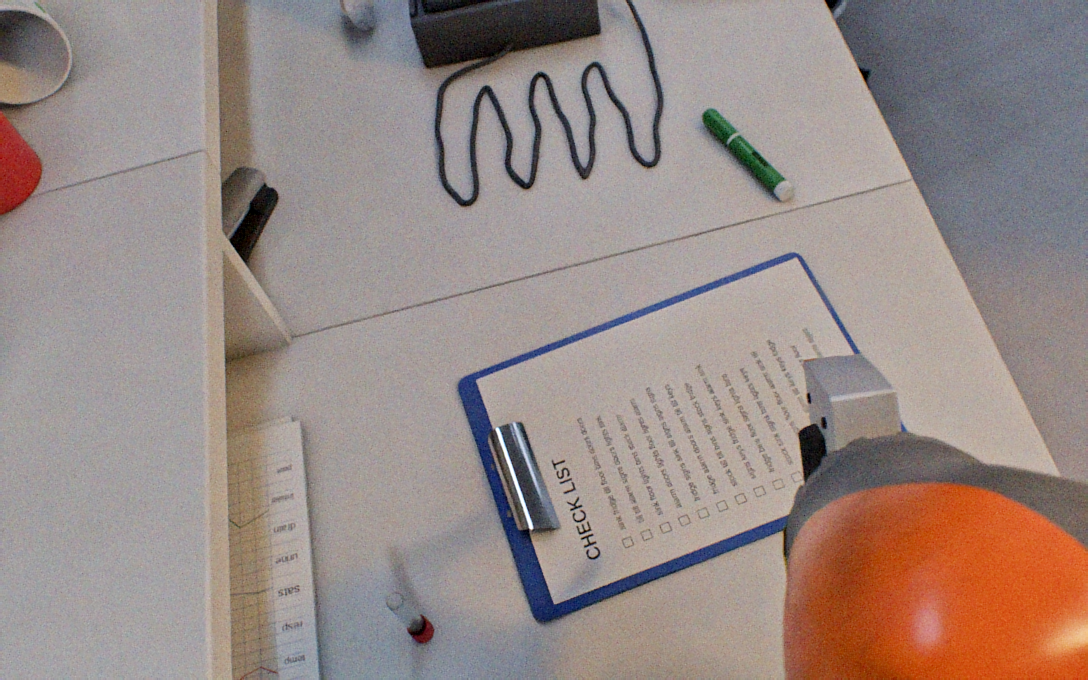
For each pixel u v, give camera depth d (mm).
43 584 612
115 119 807
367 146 1092
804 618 354
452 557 843
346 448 912
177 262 721
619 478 847
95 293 720
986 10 2090
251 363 977
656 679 767
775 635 767
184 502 623
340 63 1164
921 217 927
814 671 339
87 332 703
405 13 1187
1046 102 1950
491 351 936
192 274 713
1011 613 316
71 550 620
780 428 844
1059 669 308
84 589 605
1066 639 312
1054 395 1660
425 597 830
